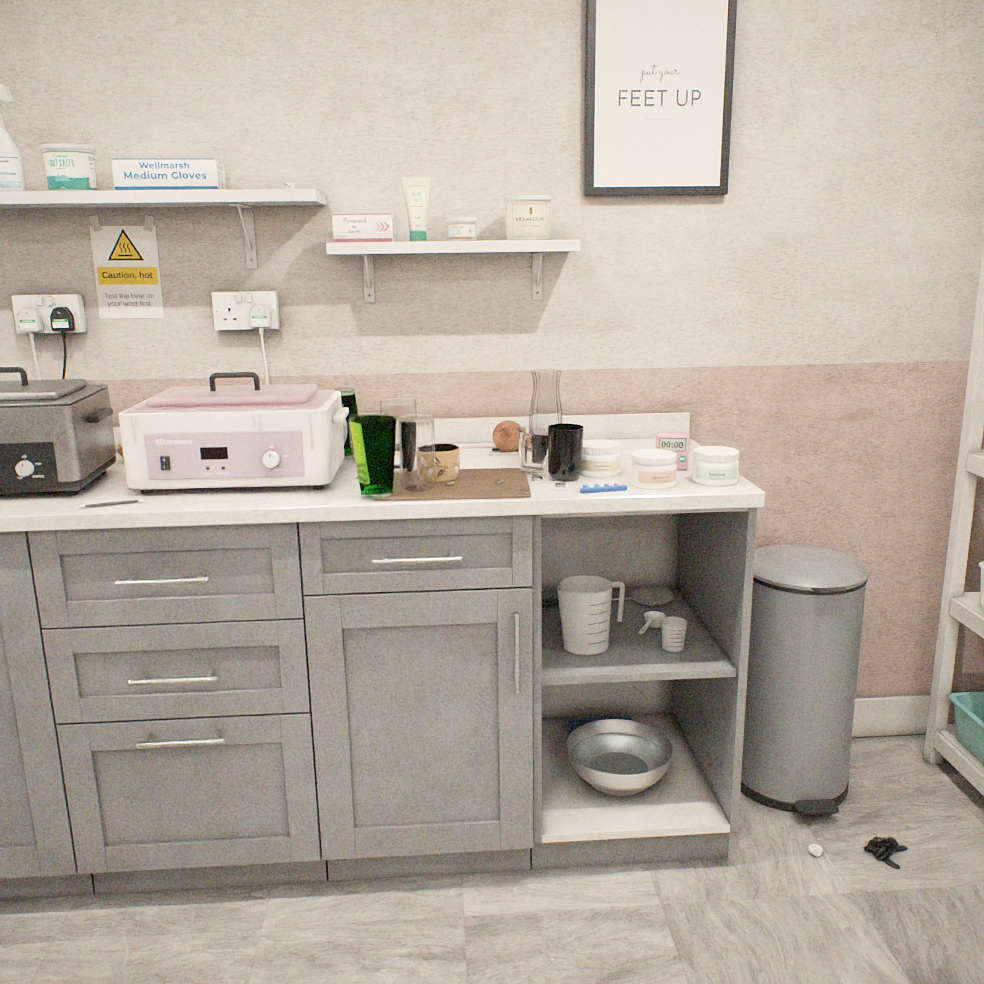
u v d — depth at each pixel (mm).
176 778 1858
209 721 1824
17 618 1742
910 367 2321
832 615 2101
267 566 1760
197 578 1705
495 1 2042
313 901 1948
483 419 2241
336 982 1731
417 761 1887
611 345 2254
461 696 1858
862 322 2284
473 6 2041
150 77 2031
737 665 1911
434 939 1836
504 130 2111
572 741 2201
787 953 1788
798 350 2290
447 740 1880
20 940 1848
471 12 2044
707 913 1898
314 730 1845
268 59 2039
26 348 2157
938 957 1773
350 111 2078
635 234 2191
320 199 2002
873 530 2426
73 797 1844
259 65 2041
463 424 2241
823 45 2114
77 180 1934
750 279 2237
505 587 1809
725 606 1980
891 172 2197
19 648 1757
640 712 2476
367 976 1745
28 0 1976
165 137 2064
